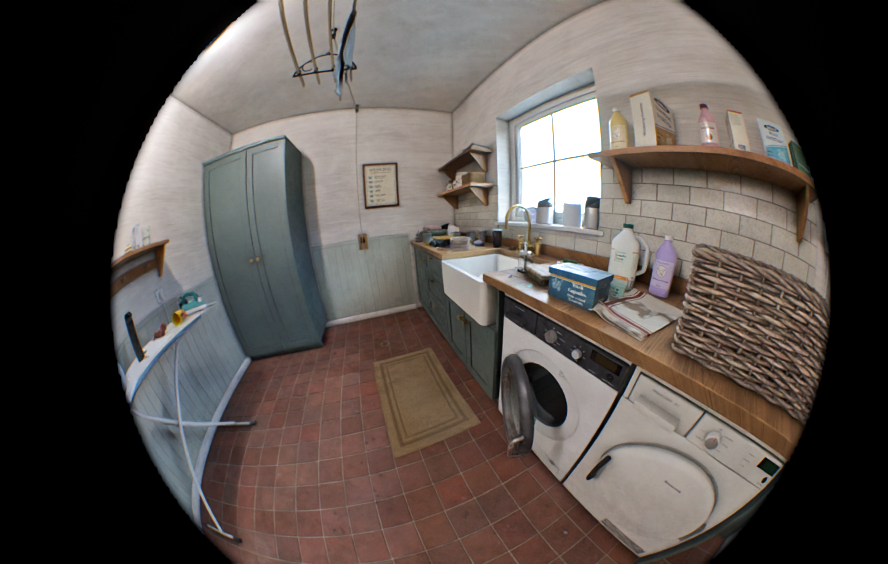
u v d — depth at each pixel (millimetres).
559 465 715
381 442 972
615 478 402
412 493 706
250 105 740
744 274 169
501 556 414
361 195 2019
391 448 946
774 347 103
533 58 881
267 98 803
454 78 1358
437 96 1674
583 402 587
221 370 945
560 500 631
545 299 646
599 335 456
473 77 1352
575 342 596
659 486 261
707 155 295
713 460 171
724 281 212
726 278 209
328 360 1657
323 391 1294
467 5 485
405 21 576
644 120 434
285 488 533
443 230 2235
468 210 2241
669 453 284
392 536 481
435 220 2517
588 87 792
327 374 1479
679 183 522
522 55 938
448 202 2514
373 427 1066
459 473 827
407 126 1956
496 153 1585
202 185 728
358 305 2381
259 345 1452
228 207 987
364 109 1658
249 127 1038
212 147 698
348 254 2152
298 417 1016
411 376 1528
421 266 2265
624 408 443
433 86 1470
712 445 180
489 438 1027
